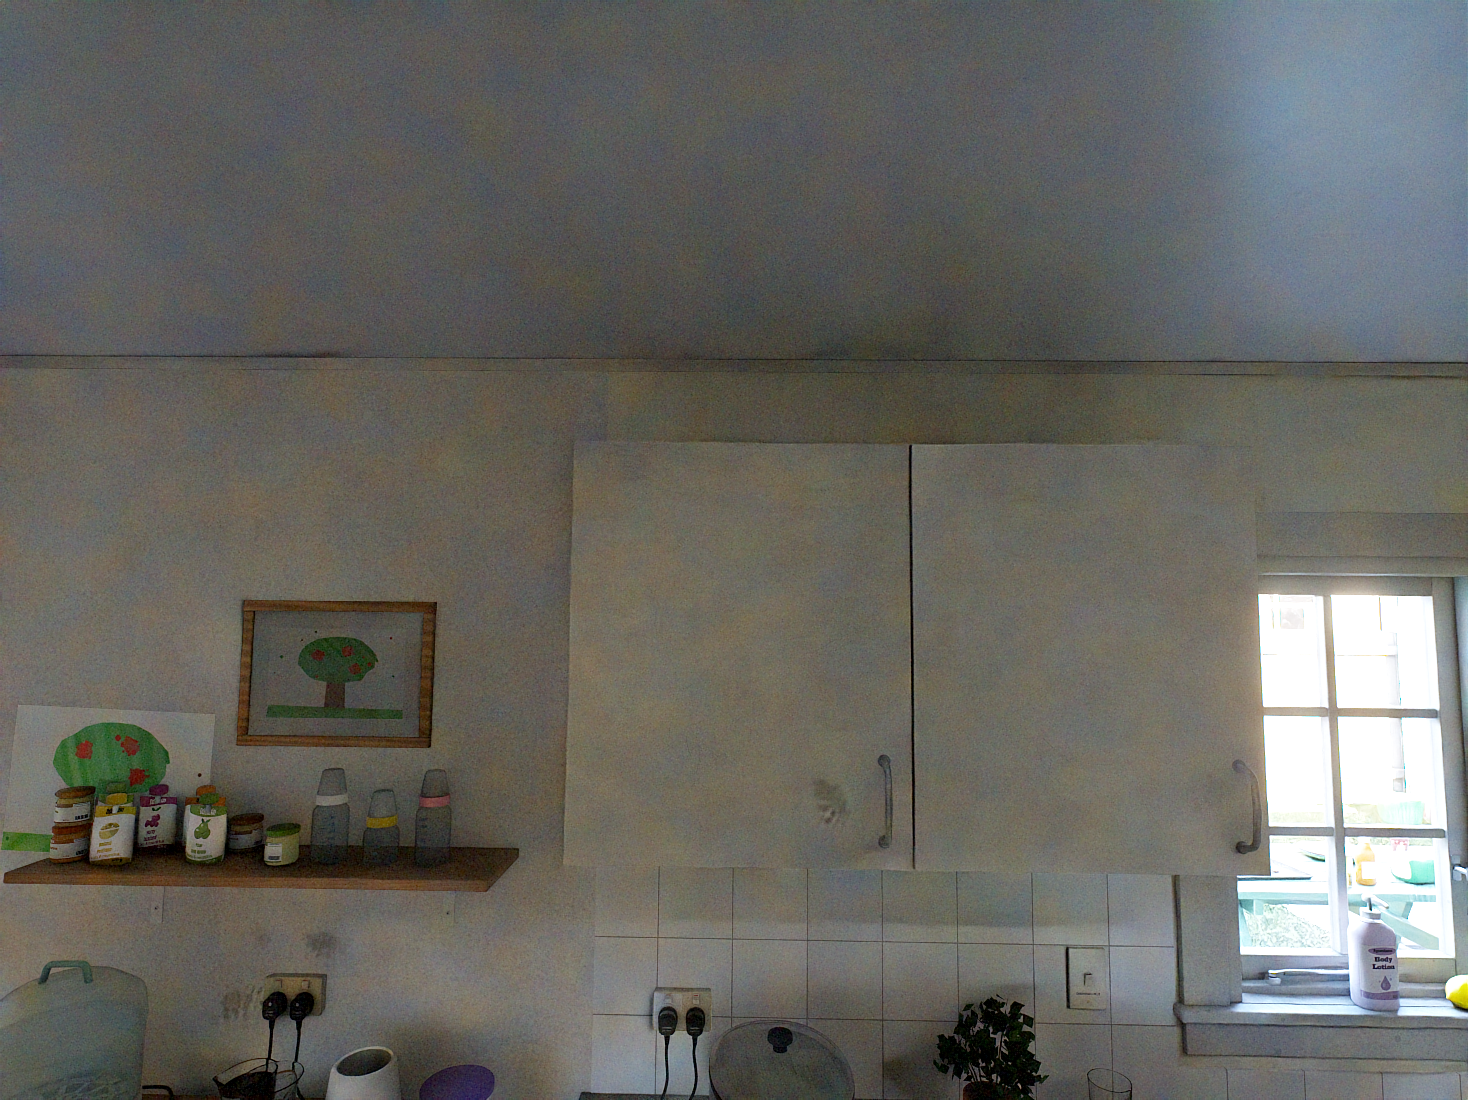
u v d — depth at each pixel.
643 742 1.258
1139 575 1.266
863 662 1.262
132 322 1.459
